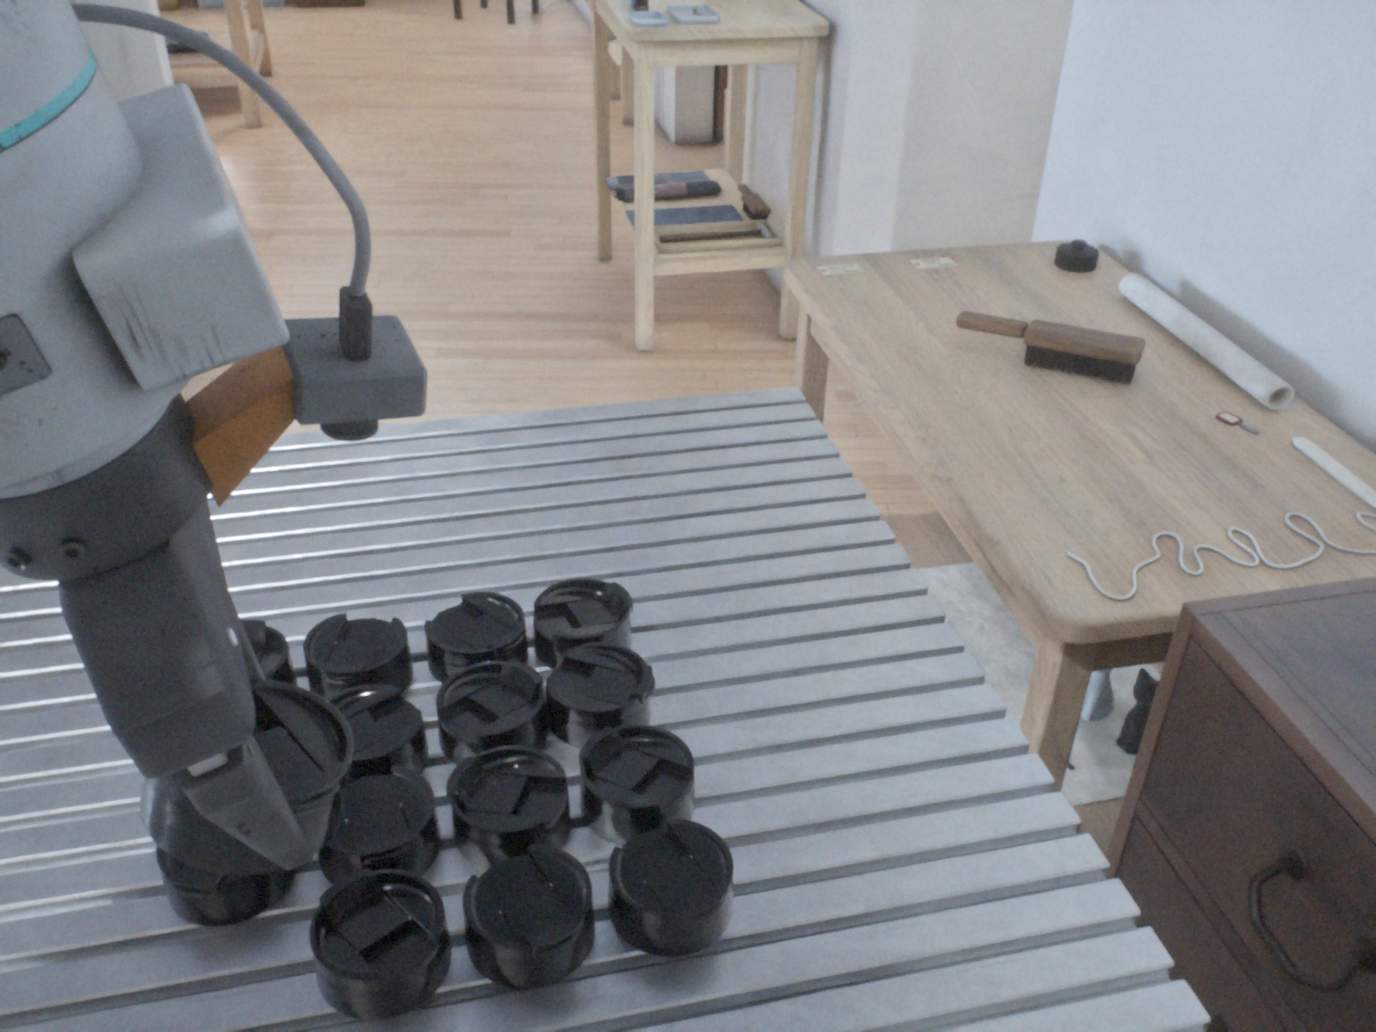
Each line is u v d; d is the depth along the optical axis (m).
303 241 3.783
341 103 5.063
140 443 0.315
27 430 0.276
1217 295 1.596
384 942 0.614
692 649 0.843
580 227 3.937
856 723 0.784
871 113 2.872
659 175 3.576
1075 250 1.740
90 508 0.312
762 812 0.719
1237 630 0.903
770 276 3.609
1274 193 1.470
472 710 0.755
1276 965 0.866
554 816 0.680
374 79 5.389
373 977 0.585
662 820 0.689
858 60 2.797
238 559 0.917
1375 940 0.766
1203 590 1.112
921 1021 0.612
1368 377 1.355
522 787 0.696
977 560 1.285
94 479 0.309
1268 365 1.514
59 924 0.643
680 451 1.071
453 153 4.544
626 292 3.513
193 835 0.400
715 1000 0.618
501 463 1.040
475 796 0.693
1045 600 1.094
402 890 0.637
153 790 0.404
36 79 0.254
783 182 3.385
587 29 6.299
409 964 0.599
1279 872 0.831
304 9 6.544
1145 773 1.008
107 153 0.275
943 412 1.382
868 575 0.918
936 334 1.554
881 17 2.755
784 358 3.182
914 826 0.713
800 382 1.811
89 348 0.277
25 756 0.743
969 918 0.659
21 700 0.784
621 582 0.903
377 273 3.587
